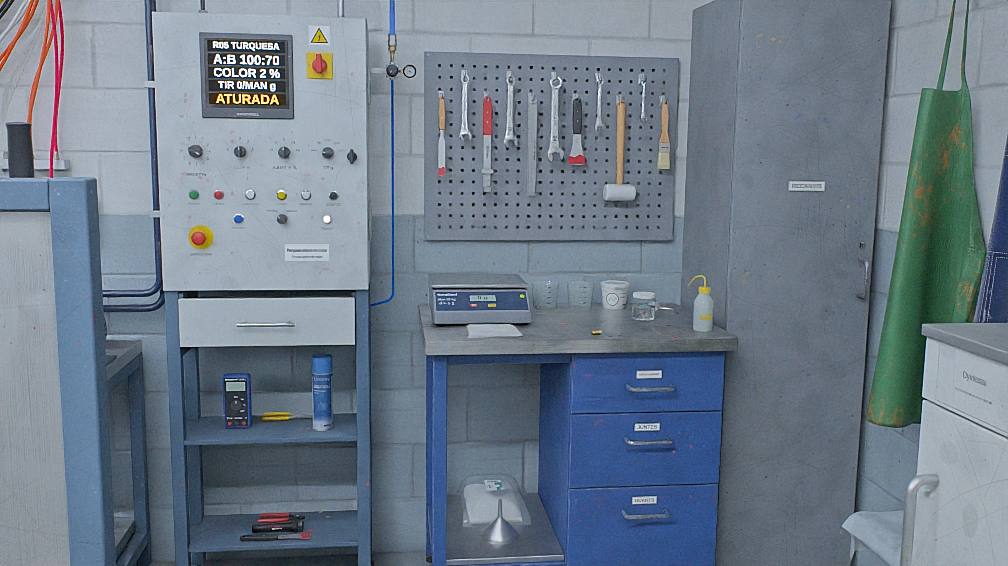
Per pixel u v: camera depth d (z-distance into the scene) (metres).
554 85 3.058
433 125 3.029
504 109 3.050
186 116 2.626
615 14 3.074
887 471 2.793
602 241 3.181
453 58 3.005
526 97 3.053
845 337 2.837
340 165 2.699
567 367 2.680
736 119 2.699
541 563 2.718
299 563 3.159
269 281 2.722
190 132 2.634
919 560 1.562
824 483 2.901
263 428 2.916
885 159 2.797
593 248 3.181
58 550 0.923
